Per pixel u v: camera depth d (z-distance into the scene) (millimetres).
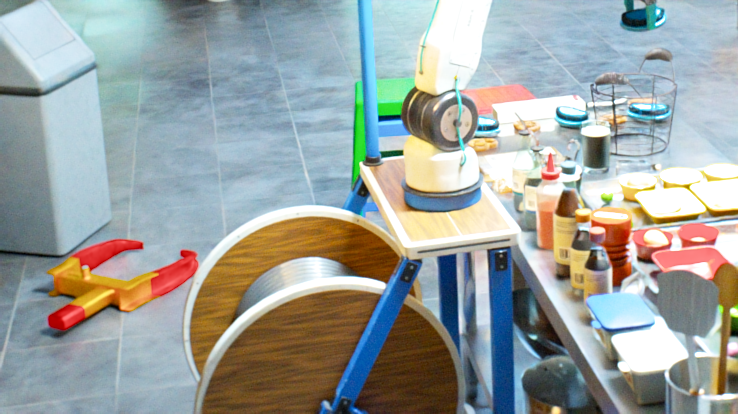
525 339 3450
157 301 4460
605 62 6899
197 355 3199
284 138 5961
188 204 5262
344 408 2822
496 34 7490
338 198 5266
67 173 4807
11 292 4565
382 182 3116
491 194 3027
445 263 3347
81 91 4875
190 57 7266
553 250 2805
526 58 7019
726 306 2024
